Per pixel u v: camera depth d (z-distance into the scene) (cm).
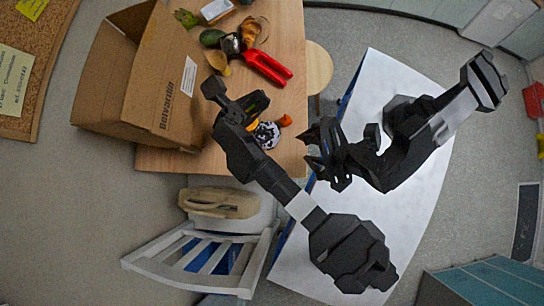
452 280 86.9
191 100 56.5
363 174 32.2
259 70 67.5
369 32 135.7
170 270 53.9
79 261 43.5
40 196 33.6
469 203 111.2
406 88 66.2
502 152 106.3
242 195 77.0
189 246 108.1
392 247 62.4
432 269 112.3
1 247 19.7
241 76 68.3
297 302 127.5
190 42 50.6
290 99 65.0
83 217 47.8
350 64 136.3
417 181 63.0
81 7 36.9
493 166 108.1
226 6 70.0
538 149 92.4
